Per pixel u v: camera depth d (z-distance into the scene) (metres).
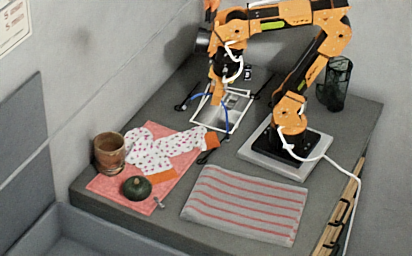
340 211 2.215
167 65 2.258
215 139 2.041
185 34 2.323
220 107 2.163
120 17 1.911
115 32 1.907
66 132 1.803
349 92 2.262
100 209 1.850
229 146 2.025
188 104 1.984
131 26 1.979
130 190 1.807
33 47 1.586
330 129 2.093
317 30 2.216
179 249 1.781
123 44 1.963
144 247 1.713
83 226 1.787
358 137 2.065
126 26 1.953
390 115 2.231
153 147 1.992
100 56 1.866
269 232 1.751
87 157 1.935
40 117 1.659
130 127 2.081
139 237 1.712
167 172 1.923
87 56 1.807
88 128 1.901
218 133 2.070
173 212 1.811
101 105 1.935
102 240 1.778
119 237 1.740
